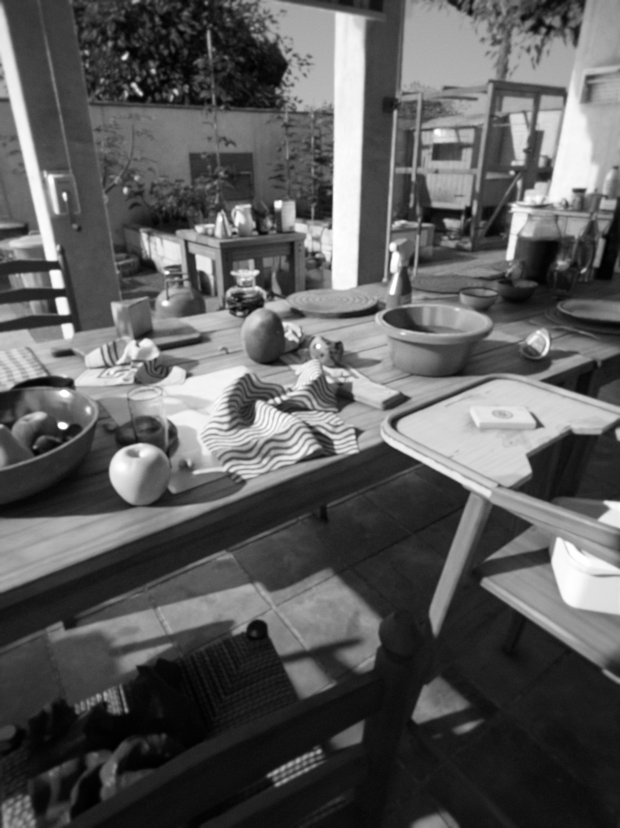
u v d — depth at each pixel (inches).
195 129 265.76
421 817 40.52
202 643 55.24
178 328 55.71
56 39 74.72
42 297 83.14
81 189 83.40
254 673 32.42
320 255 137.59
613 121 136.42
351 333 55.88
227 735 13.72
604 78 133.51
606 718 47.50
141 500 27.62
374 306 63.31
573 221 133.92
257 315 45.04
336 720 15.48
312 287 137.18
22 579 23.50
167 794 12.95
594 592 30.28
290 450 32.71
